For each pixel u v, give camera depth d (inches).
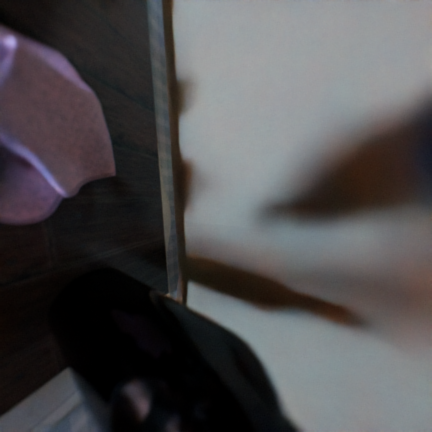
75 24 5.74
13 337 4.81
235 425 2.18
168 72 10.88
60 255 5.68
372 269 6.19
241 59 7.97
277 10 6.83
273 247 8.33
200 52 9.25
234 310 10.40
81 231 6.20
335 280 6.95
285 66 6.93
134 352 3.15
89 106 5.47
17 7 4.58
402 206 5.52
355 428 7.28
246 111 8.18
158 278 9.80
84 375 3.31
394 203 5.62
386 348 6.27
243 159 8.63
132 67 7.69
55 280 5.59
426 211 5.23
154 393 2.55
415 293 5.62
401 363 6.08
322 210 6.87
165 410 2.36
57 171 4.85
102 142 6.28
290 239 7.79
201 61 9.29
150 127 8.76
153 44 8.75
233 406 2.32
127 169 7.72
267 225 8.36
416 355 5.82
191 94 10.03
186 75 10.05
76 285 5.57
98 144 6.17
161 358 2.94
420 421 6.00
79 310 4.55
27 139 4.07
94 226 6.58
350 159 6.13
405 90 5.14
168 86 11.06
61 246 5.69
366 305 6.45
